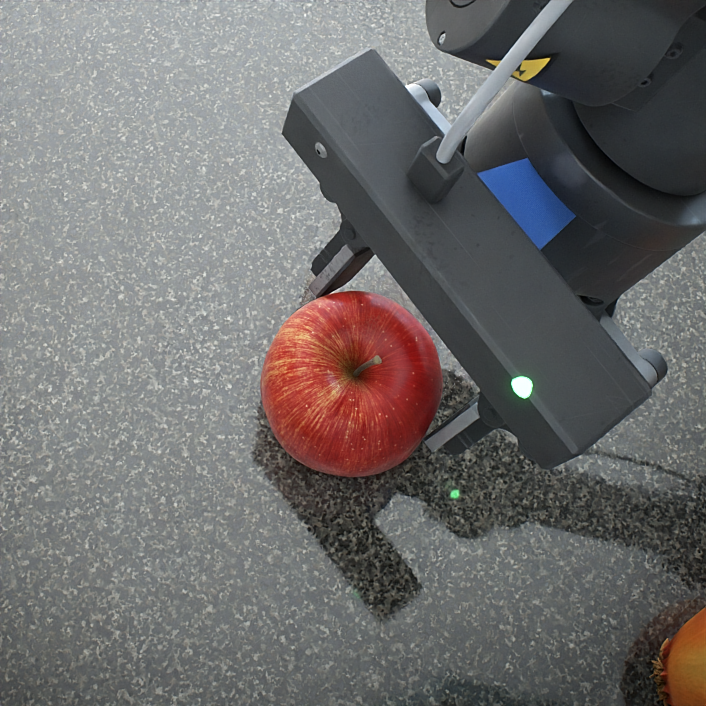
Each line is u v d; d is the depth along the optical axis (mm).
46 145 544
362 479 476
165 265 518
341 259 446
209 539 461
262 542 462
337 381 430
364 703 435
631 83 291
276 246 524
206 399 489
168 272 516
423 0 594
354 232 433
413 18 589
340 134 311
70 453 475
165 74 566
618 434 489
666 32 281
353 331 438
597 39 280
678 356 507
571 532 469
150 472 473
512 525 469
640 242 331
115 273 515
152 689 434
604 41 280
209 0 589
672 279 525
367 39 581
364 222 319
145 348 499
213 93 562
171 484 471
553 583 459
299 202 536
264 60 572
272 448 480
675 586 460
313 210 534
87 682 434
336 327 437
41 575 452
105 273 514
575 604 455
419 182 303
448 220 305
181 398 489
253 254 522
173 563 456
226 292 513
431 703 436
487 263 301
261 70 570
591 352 295
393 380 431
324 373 429
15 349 496
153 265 517
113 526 462
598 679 442
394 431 424
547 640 448
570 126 329
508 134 344
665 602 457
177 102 559
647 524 471
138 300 509
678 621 454
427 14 314
